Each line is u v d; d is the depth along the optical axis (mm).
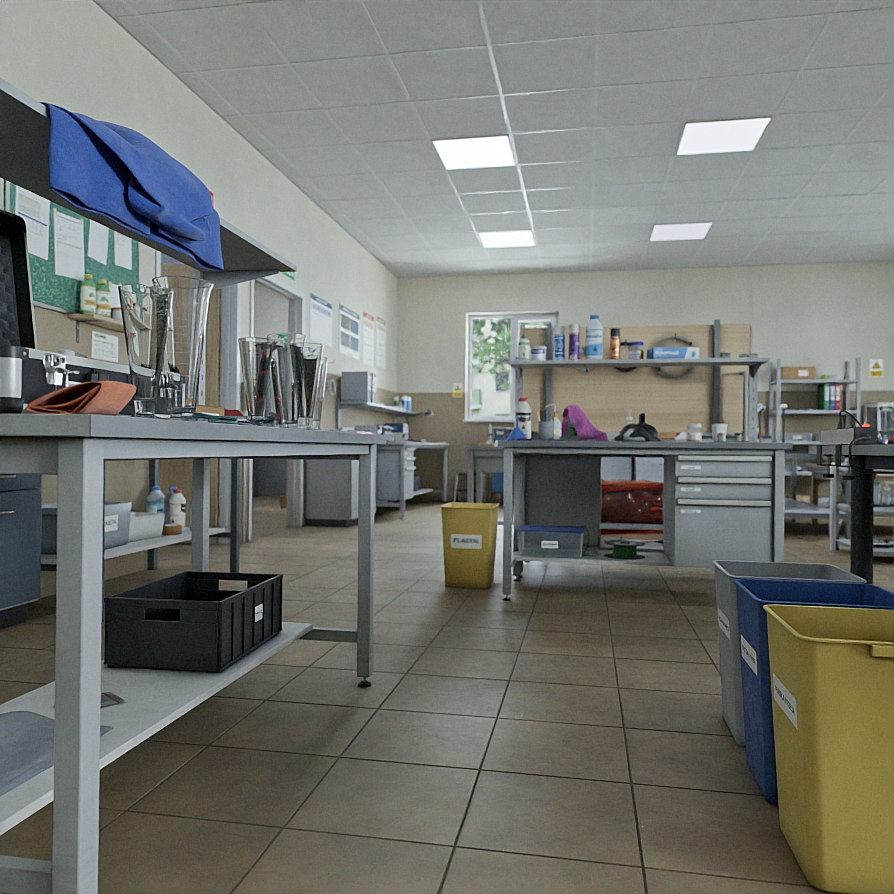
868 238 8007
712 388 4074
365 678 2268
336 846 1355
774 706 1425
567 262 9140
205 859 1309
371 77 4621
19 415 953
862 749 1207
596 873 1277
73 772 964
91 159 1357
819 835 1226
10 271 1559
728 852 1349
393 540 5814
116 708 1533
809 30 4068
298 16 3977
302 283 6710
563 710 2069
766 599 1752
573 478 4171
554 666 2486
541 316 9784
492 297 9801
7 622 2946
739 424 4047
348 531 6405
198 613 1776
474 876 1264
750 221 7446
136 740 1389
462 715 2027
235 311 5448
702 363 3787
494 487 9239
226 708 2060
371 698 2152
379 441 2239
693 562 3409
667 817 1474
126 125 4140
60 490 970
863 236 7935
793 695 1284
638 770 1688
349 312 8027
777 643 1379
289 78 4644
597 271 9553
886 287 8928
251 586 2168
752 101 4894
